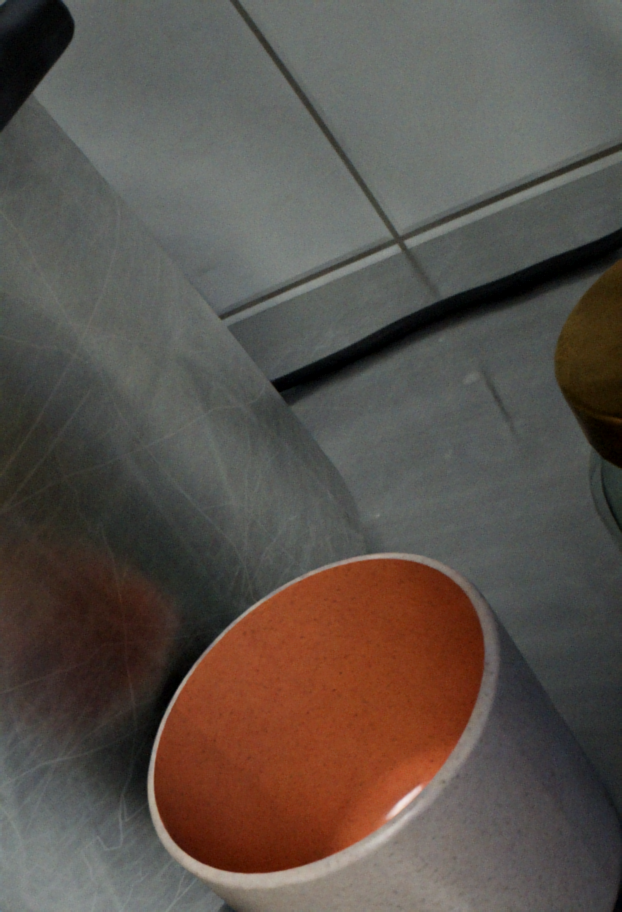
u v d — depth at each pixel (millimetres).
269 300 518
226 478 256
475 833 180
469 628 217
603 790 214
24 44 180
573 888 198
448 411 361
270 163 451
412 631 234
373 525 354
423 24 371
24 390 215
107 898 253
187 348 258
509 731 179
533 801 186
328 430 407
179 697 237
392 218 450
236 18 398
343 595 231
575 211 375
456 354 377
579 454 304
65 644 228
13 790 233
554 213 385
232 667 243
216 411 259
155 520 238
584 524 287
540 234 383
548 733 191
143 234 272
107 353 232
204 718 242
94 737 237
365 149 427
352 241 469
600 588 270
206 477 250
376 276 453
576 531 288
